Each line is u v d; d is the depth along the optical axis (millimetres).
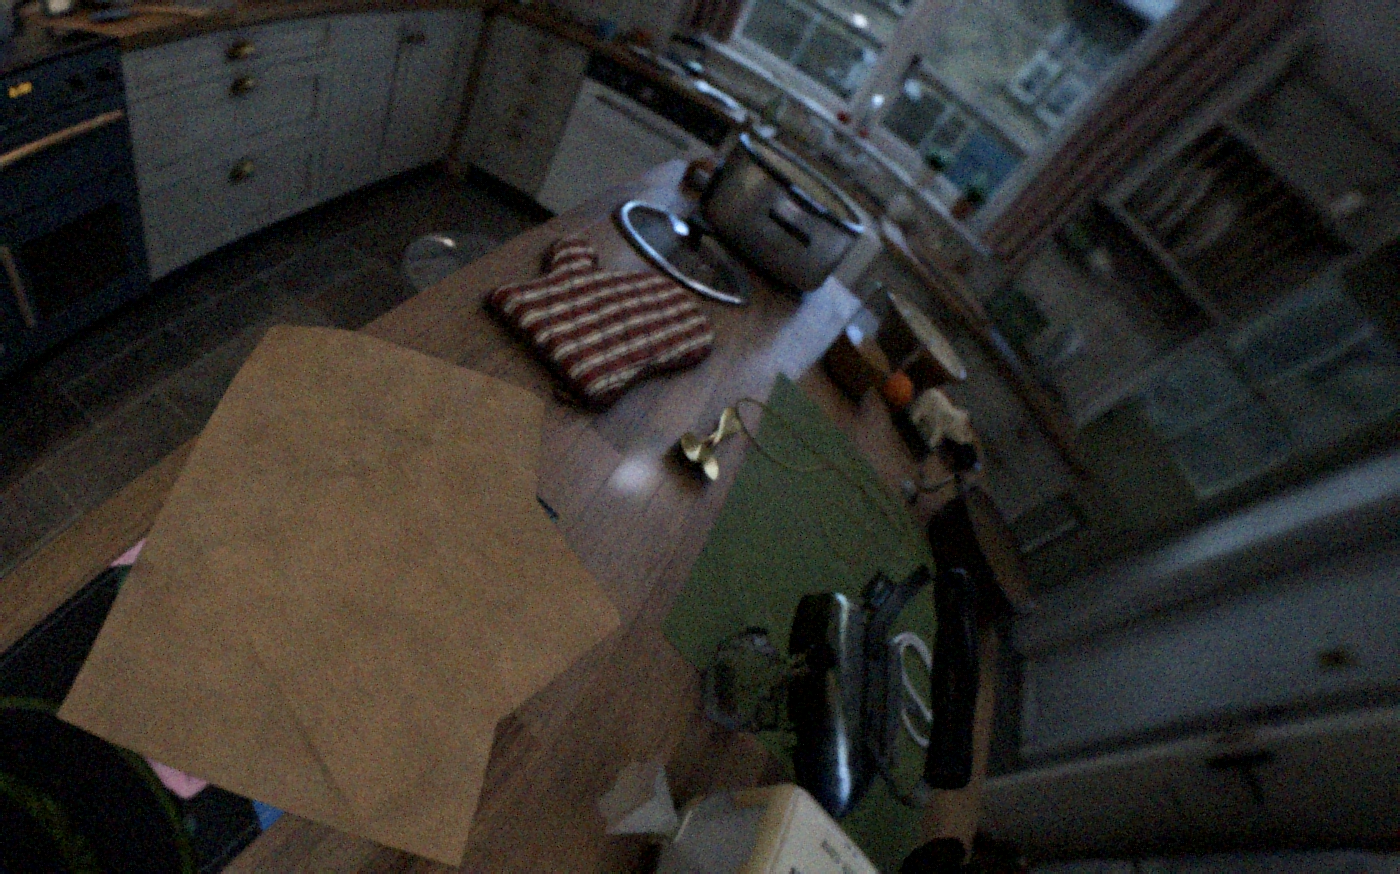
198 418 1562
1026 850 696
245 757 325
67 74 925
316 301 1790
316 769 323
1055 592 1120
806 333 561
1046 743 965
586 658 356
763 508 418
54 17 1036
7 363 1460
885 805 299
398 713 337
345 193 2003
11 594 365
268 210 1733
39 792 279
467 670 349
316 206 1957
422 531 389
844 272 1149
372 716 336
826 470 447
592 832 308
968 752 178
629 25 1425
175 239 1577
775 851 200
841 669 300
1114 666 744
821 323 583
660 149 1435
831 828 198
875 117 969
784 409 480
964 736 184
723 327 532
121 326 1719
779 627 368
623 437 440
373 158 1858
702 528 405
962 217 859
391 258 1920
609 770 324
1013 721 1170
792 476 438
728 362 503
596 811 314
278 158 1563
